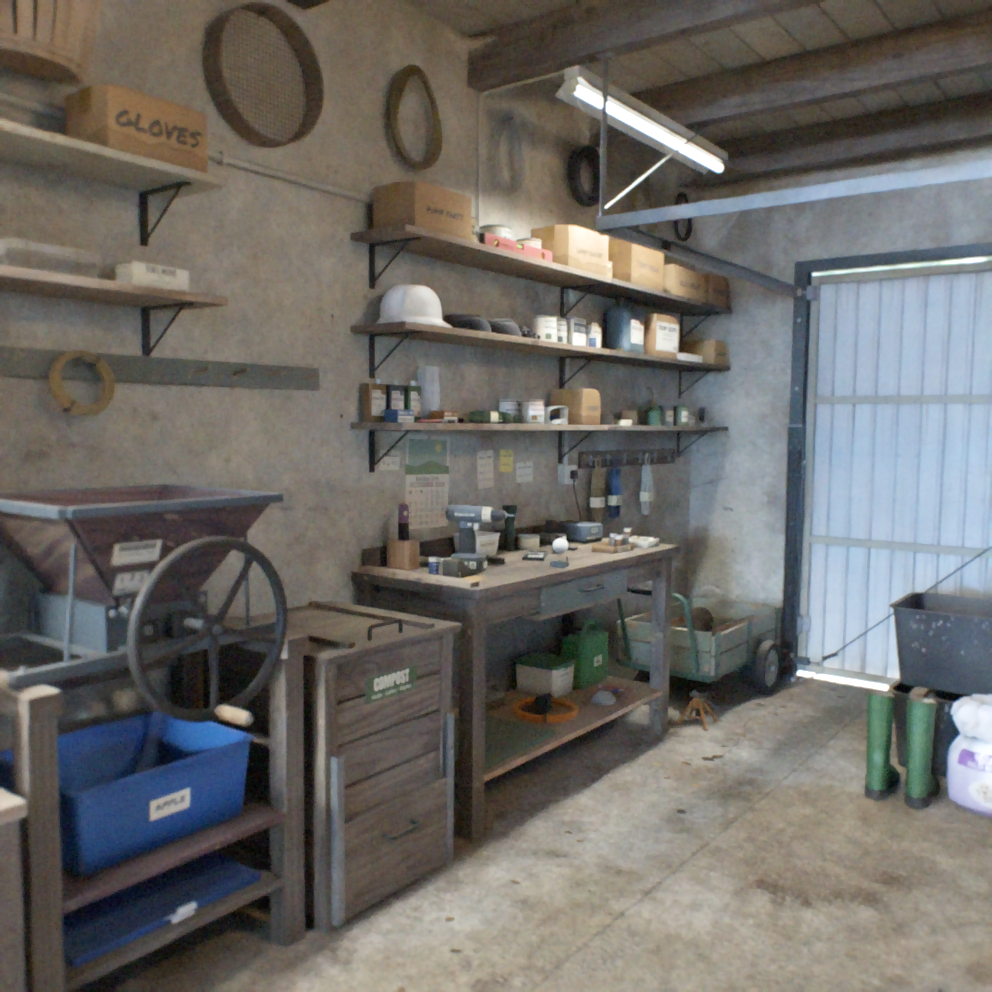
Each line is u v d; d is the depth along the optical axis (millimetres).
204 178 2320
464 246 3138
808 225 4719
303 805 2312
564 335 3822
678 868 2729
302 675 2285
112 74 2364
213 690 2021
